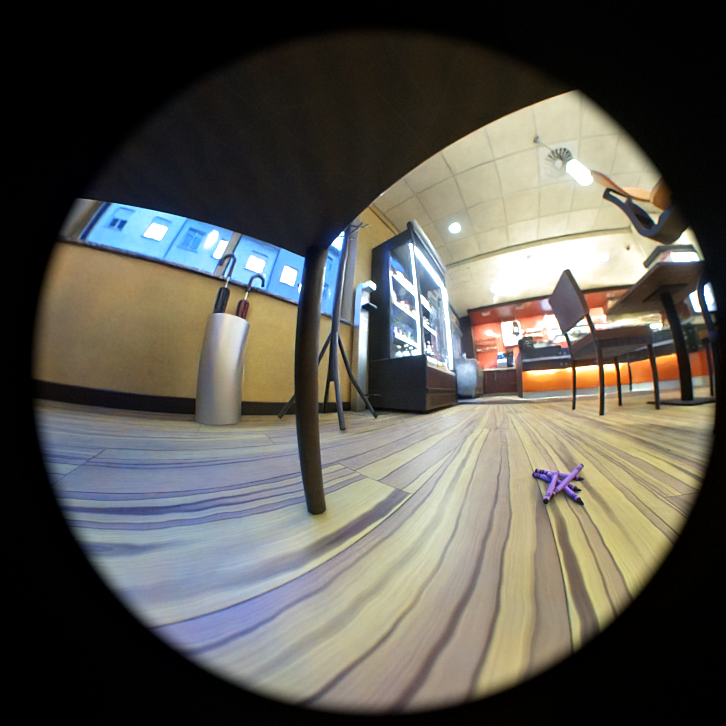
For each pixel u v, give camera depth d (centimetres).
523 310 419.6
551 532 8.0
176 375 50.1
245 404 77.0
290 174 8.8
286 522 13.7
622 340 35.6
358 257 160.5
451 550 10.3
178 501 9.8
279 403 92.9
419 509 17.9
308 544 11.1
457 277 347.8
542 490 15.3
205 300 61.1
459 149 95.4
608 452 15.8
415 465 32.9
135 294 31.0
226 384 53.3
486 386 501.8
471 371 335.9
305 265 18.9
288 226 15.0
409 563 9.5
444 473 27.9
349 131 5.8
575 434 32.1
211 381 48.8
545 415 70.8
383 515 17.0
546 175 81.7
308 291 18.3
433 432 62.9
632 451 11.1
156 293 39.8
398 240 154.3
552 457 23.9
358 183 10.7
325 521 15.1
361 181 10.5
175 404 48.2
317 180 10.0
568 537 6.3
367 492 22.5
